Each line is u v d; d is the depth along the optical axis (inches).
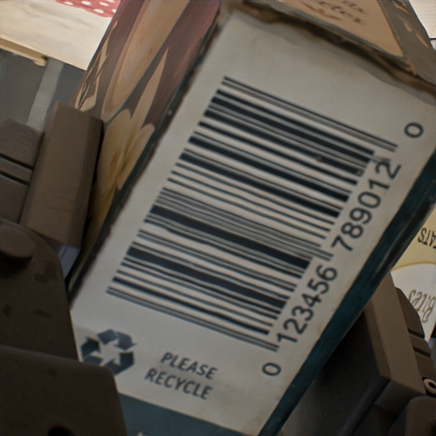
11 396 3.54
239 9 4.70
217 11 4.72
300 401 5.98
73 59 38.03
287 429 5.98
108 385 3.82
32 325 4.22
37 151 5.77
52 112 6.10
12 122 5.91
